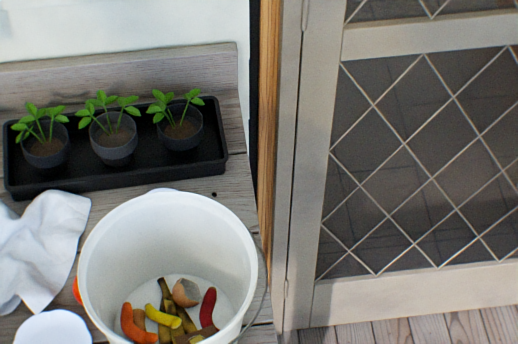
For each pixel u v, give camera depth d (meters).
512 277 2.213
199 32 1.497
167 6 1.451
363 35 1.499
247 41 1.524
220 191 1.455
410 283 2.172
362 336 2.287
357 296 2.188
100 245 1.231
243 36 1.515
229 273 1.308
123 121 1.469
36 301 1.303
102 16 1.449
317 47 1.507
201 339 1.290
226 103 1.554
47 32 1.458
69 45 1.482
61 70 1.480
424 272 2.146
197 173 1.456
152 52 1.495
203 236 1.294
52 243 1.394
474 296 2.265
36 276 1.338
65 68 1.478
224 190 1.456
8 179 1.418
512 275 2.205
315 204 1.862
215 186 1.460
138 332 1.277
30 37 1.460
